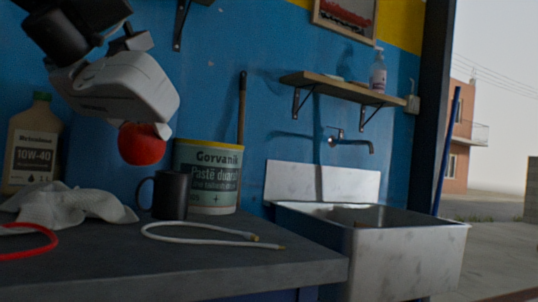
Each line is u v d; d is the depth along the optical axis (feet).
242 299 1.725
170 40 3.415
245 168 3.921
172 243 1.789
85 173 2.413
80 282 1.207
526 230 26.711
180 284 1.401
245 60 3.872
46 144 2.501
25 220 1.650
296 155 4.300
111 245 1.633
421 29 5.560
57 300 1.171
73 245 1.567
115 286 1.268
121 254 1.523
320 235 3.155
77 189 2.048
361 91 4.145
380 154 5.133
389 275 3.140
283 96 4.164
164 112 1.283
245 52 3.868
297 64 4.259
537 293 11.306
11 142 2.403
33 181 2.467
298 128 4.302
